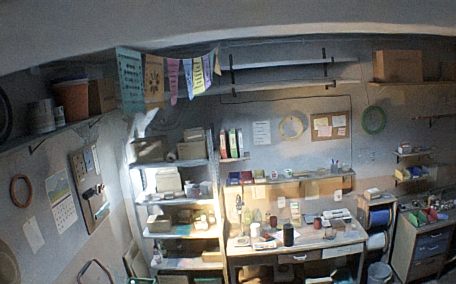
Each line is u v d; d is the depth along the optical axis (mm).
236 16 306
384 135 2820
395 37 2596
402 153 2694
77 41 307
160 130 2965
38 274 1548
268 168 2974
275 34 2428
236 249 2606
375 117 2789
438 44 2554
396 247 2753
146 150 2692
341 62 2703
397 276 2765
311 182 2974
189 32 389
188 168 3029
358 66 2697
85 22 226
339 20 363
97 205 2507
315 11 297
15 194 1492
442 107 2698
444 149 2793
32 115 1532
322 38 2669
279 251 2496
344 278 2734
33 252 1556
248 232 2881
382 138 2828
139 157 2709
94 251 2349
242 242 2680
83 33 270
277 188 3013
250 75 2795
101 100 2211
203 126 2928
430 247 2367
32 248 1550
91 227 2338
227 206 3090
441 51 2567
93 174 2508
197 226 2882
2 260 1117
